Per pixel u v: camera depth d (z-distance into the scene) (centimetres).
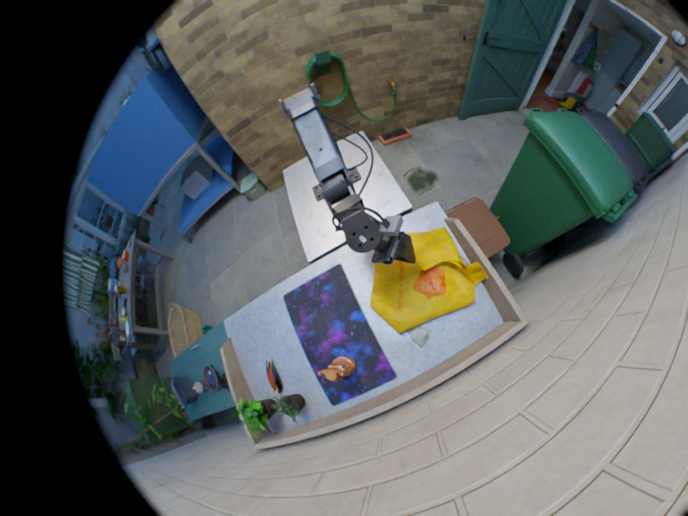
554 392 19.7
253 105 80.1
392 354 55.2
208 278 134.2
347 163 73.6
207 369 67.5
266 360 51.1
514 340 46.9
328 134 32.5
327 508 12.2
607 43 101.8
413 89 140.7
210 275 134.8
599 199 57.8
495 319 59.2
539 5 58.4
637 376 11.0
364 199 69.6
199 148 81.9
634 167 65.0
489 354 48.3
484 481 12.2
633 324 18.0
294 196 68.9
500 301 55.1
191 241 139.9
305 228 65.8
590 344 23.1
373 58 97.7
